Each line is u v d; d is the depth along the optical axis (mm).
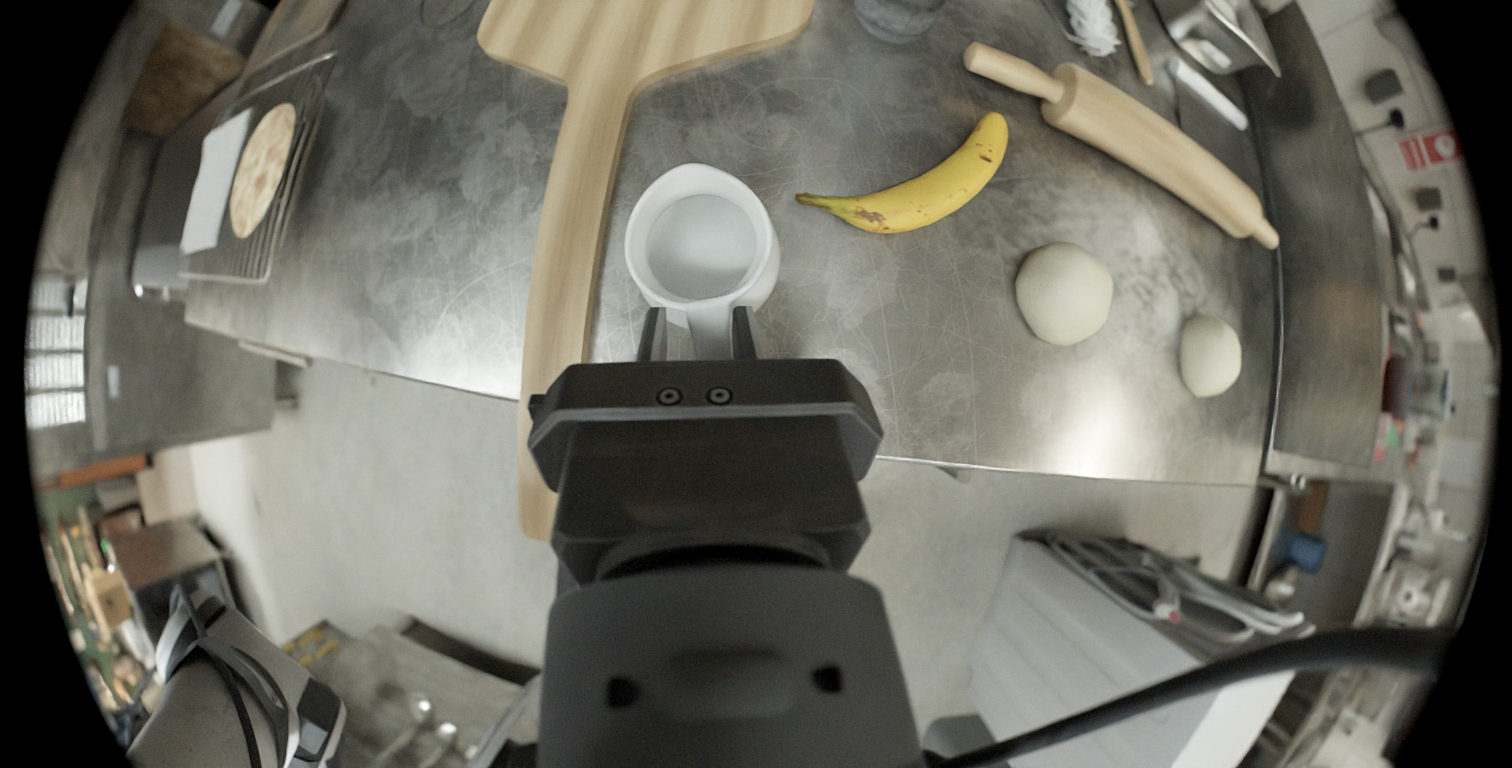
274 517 1191
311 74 255
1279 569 1008
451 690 936
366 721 648
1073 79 221
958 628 1235
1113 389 286
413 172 269
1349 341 178
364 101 262
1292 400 267
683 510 101
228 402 771
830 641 68
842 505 107
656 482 108
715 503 104
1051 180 276
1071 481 1213
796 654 64
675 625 65
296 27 244
